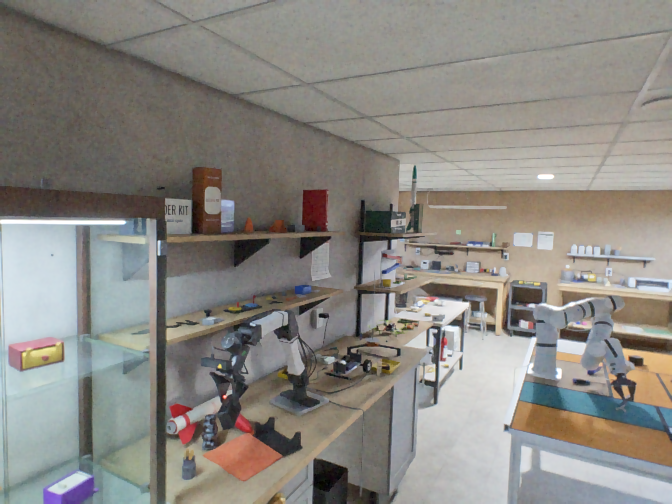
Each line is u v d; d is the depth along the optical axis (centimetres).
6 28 117.4
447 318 423.7
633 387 234.6
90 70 138.3
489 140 285.2
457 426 368.2
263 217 221.5
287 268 243.4
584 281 650.9
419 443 338.2
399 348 270.0
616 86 168.0
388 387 224.5
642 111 203.1
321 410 190.5
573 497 276.6
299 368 190.5
